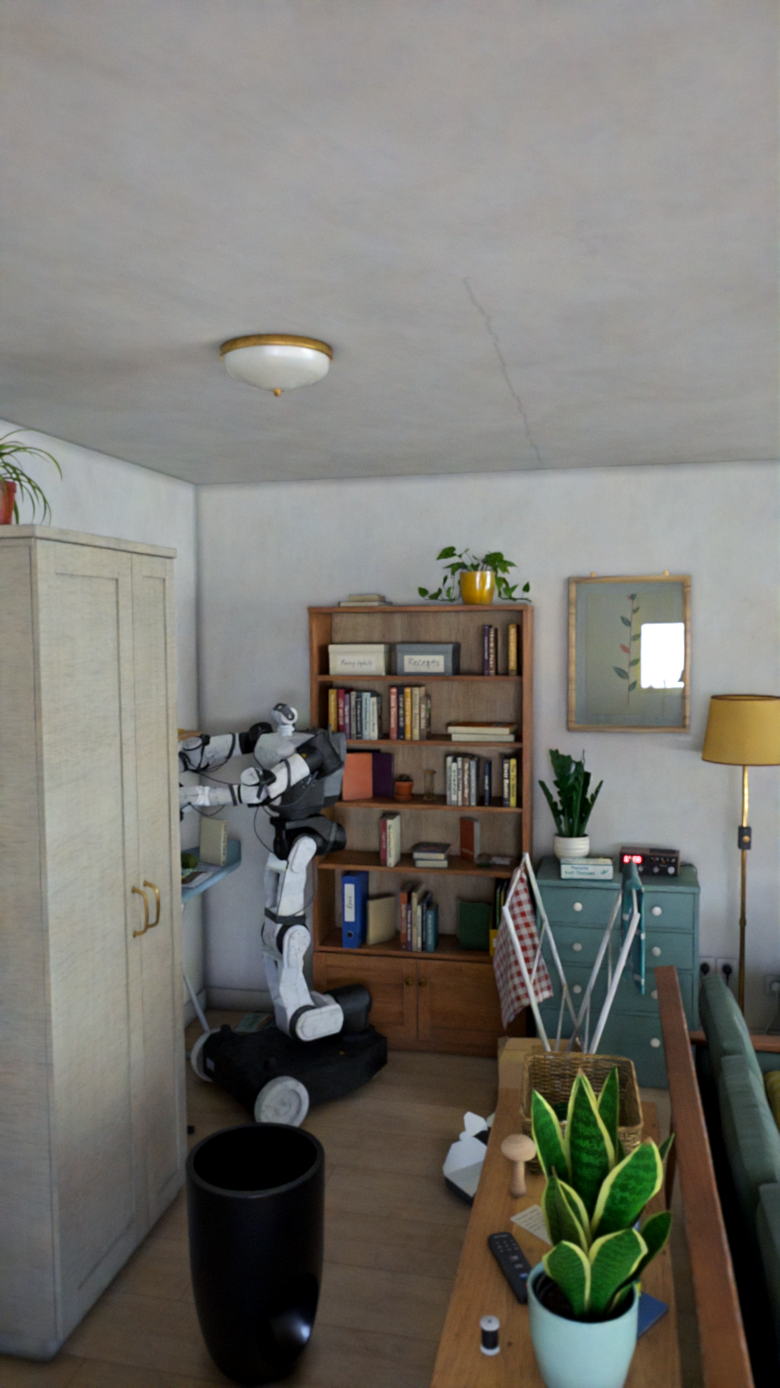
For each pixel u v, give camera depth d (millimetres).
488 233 1661
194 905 4573
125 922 2721
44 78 1179
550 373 2590
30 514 3262
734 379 2667
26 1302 2420
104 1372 2385
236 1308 2261
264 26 1082
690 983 3780
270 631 4510
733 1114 2062
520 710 4254
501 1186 1869
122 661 2684
